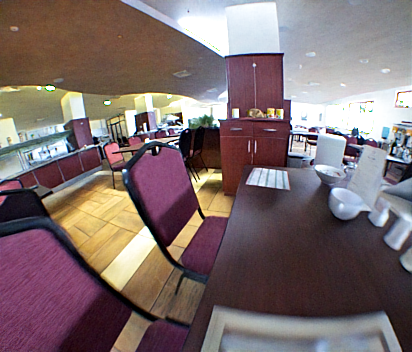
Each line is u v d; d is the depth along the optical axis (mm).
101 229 1363
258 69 1403
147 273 927
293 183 543
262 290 193
